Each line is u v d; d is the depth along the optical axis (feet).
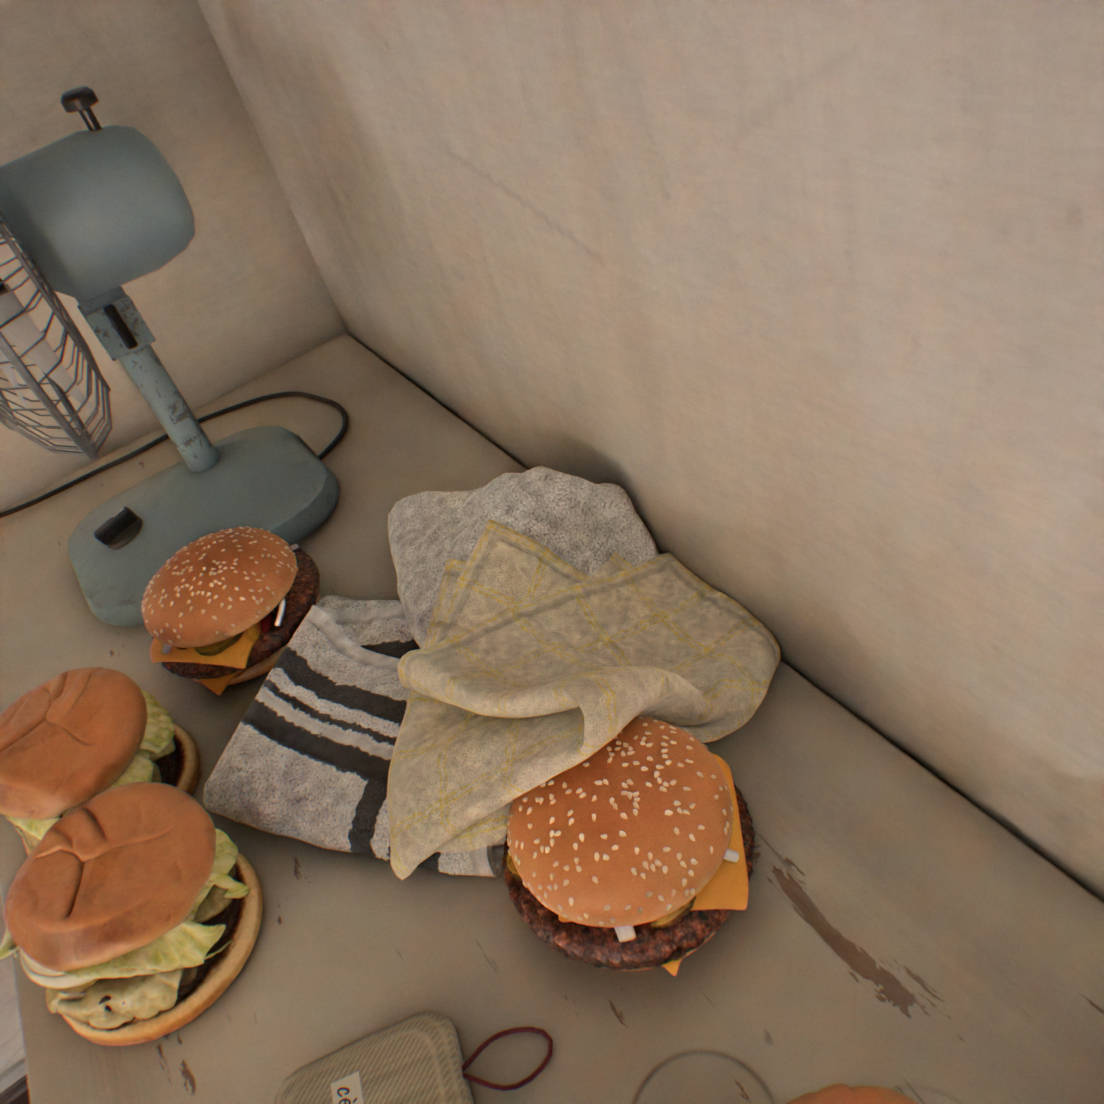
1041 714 1.310
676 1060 1.387
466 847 1.609
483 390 2.559
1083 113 0.817
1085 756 1.280
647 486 1.991
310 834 1.768
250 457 2.630
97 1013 1.570
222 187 3.077
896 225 1.052
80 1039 1.655
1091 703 1.213
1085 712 1.232
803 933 1.473
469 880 1.685
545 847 1.427
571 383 2.032
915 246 1.046
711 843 1.396
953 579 1.307
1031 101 0.849
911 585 1.396
